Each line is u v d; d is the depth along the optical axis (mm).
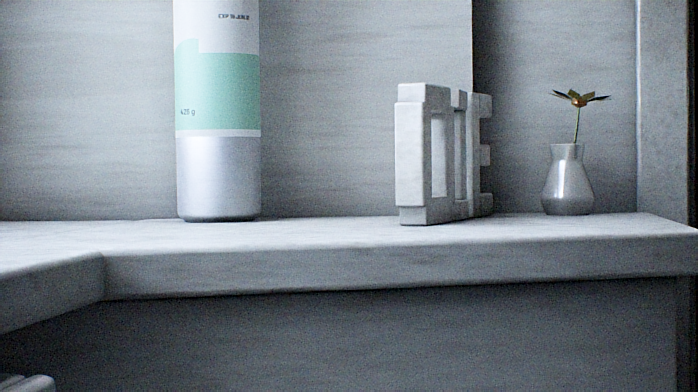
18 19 908
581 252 645
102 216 912
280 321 616
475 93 852
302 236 657
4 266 480
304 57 906
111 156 911
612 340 670
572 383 664
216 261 591
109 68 909
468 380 646
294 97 907
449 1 904
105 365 592
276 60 907
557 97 932
